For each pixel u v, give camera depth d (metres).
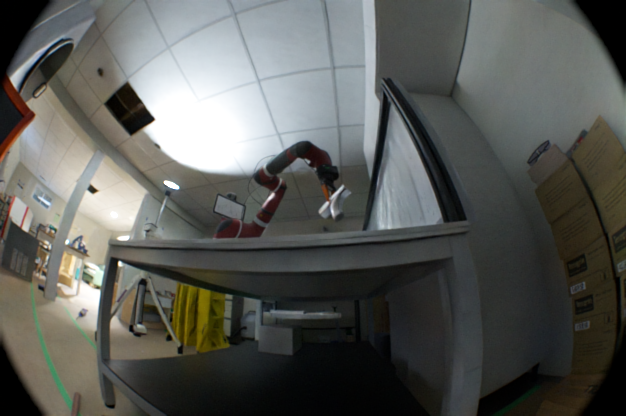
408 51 0.812
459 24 0.540
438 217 0.490
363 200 2.954
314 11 0.814
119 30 0.499
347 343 1.433
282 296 1.754
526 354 0.282
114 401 0.190
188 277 0.885
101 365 0.237
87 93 0.814
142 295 1.205
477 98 0.762
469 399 0.157
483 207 0.624
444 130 0.864
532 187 0.496
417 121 0.480
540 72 0.244
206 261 0.383
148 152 1.833
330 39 1.008
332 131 1.806
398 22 0.656
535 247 0.472
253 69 1.201
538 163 0.374
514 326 0.369
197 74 1.150
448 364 0.394
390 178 0.966
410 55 0.833
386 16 0.637
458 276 0.284
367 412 0.329
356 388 0.511
